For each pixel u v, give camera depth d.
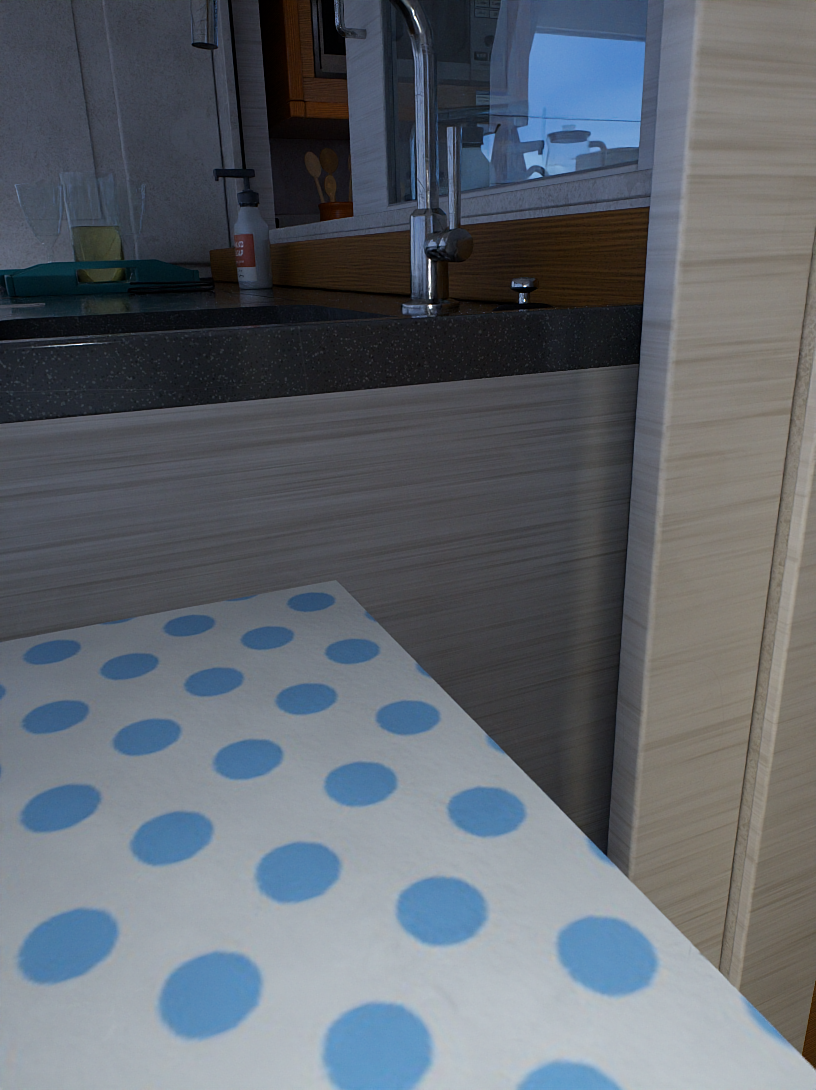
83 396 0.415
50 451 0.417
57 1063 0.124
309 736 0.206
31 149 1.724
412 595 0.530
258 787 0.187
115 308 0.855
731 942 0.665
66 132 1.739
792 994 0.692
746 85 0.438
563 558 0.570
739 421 0.507
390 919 0.149
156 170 1.821
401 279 0.926
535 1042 0.125
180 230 1.877
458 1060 0.122
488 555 0.544
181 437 0.441
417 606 0.534
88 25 1.705
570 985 0.134
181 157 1.833
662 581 0.522
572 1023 0.127
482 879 0.157
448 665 0.558
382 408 0.483
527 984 0.134
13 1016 0.132
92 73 1.732
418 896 0.154
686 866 0.620
